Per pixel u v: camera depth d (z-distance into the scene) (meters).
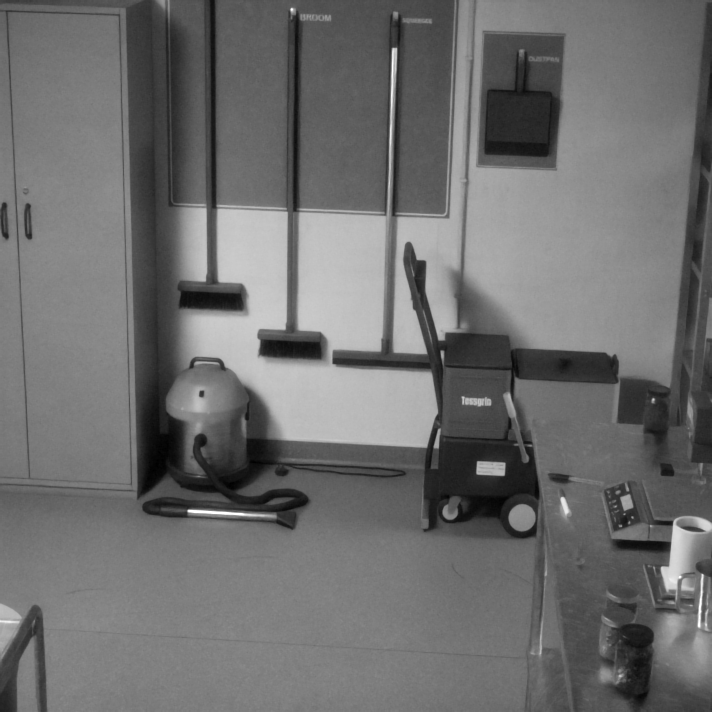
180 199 5.754
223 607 4.843
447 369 5.274
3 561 5.119
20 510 5.526
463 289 5.782
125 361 5.467
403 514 5.585
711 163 5.450
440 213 5.694
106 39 5.110
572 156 5.592
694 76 5.469
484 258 5.738
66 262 5.367
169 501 5.587
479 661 4.556
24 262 5.379
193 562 5.151
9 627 3.141
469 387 5.283
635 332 5.784
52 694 4.308
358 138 5.629
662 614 2.930
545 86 5.517
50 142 5.236
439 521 5.534
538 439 3.824
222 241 5.796
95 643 4.597
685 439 3.853
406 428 5.977
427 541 5.365
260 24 5.526
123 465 5.596
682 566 2.979
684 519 3.023
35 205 5.310
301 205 5.725
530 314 5.793
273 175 5.697
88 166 5.252
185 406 5.599
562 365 5.418
